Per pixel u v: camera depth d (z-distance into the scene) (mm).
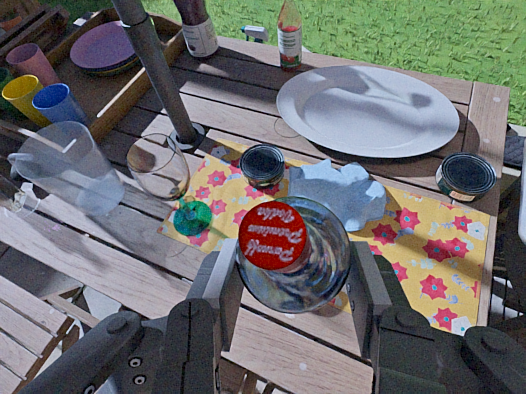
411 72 720
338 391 420
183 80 789
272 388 906
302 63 776
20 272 1361
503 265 873
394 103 669
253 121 691
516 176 1006
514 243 591
